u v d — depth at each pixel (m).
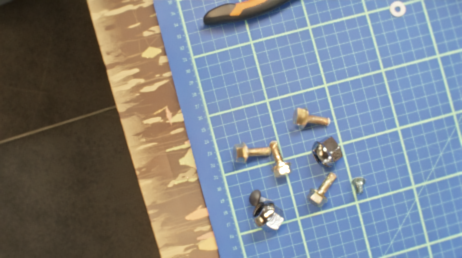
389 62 0.638
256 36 0.639
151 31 0.643
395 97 0.637
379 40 0.639
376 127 0.636
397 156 0.635
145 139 0.639
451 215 0.633
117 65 0.642
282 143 0.636
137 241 1.422
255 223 0.615
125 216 1.424
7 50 1.438
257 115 0.637
